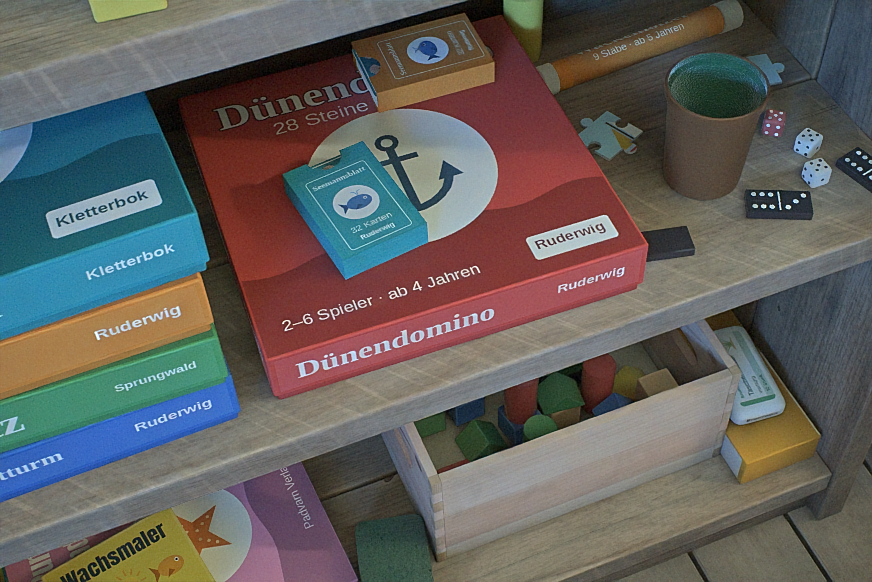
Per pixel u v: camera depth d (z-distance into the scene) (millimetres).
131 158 698
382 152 902
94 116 722
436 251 839
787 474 1195
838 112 982
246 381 836
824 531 1254
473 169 888
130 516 798
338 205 842
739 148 885
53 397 724
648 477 1188
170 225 667
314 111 934
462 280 822
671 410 1106
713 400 1123
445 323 820
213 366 755
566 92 1009
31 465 763
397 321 802
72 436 759
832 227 904
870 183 920
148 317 708
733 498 1180
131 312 699
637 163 954
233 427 813
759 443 1174
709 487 1189
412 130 916
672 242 890
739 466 1178
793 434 1179
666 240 891
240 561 1140
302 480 1193
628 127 976
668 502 1180
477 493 1081
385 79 924
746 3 1074
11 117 542
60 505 780
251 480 1195
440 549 1132
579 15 1072
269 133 920
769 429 1184
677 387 1096
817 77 1013
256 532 1159
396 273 828
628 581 1227
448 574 1141
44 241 660
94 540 1160
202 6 550
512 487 1098
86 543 1158
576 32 1058
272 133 920
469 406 1219
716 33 1037
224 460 797
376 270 830
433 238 847
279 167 897
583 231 845
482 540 1151
